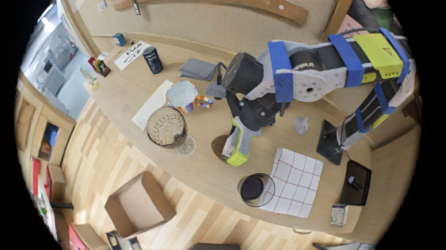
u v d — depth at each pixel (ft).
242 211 0.988
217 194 1.066
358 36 0.258
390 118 0.587
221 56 1.707
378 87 0.365
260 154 1.220
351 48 0.288
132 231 2.475
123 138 4.200
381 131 0.832
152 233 2.756
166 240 2.689
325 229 0.743
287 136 1.289
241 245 2.674
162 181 3.629
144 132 1.316
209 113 1.408
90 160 3.681
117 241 2.212
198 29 1.542
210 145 1.265
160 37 1.875
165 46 1.958
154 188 3.182
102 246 1.608
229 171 1.158
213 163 1.192
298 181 1.066
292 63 0.483
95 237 1.783
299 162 1.126
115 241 2.210
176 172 1.149
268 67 0.550
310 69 0.403
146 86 1.585
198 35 1.642
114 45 3.001
